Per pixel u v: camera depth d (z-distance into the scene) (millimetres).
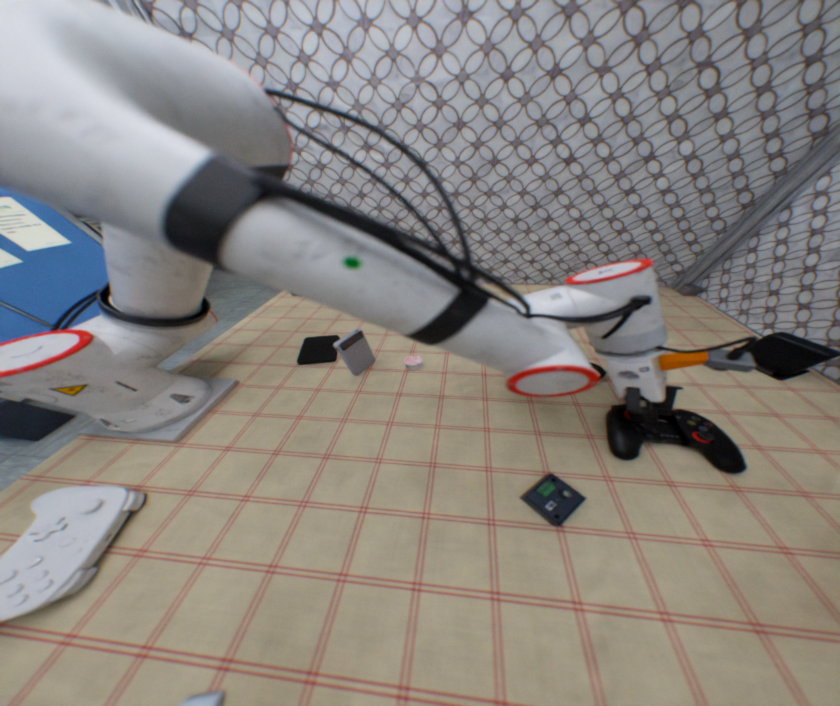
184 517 327
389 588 269
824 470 357
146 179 109
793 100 468
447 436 413
